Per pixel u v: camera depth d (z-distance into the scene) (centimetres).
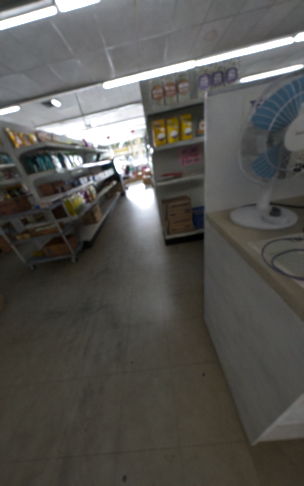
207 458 65.7
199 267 167.8
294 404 35.3
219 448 67.3
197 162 190.1
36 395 95.9
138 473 65.7
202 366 93.1
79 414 84.9
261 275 38.1
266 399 46.3
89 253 240.9
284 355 34.9
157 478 63.8
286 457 62.6
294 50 442.7
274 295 34.7
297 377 32.1
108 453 71.7
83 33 237.8
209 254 76.8
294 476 58.9
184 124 153.3
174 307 131.2
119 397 87.9
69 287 179.3
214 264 71.9
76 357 111.0
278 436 61.0
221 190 66.3
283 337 34.1
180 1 219.8
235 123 54.4
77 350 115.1
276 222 48.5
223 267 61.6
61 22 213.1
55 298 167.8
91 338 121.1
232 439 68.7
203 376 89.0
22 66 279.1
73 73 330.7
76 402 89.5
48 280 199.0
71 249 209.8
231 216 60.2
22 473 71.3
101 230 315.5
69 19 211.3
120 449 72.0
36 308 160.1
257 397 52.0
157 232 260.1
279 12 282.2
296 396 33.3
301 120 36.2
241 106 52.0
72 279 191.4
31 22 204.3
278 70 558.3
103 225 332.7
